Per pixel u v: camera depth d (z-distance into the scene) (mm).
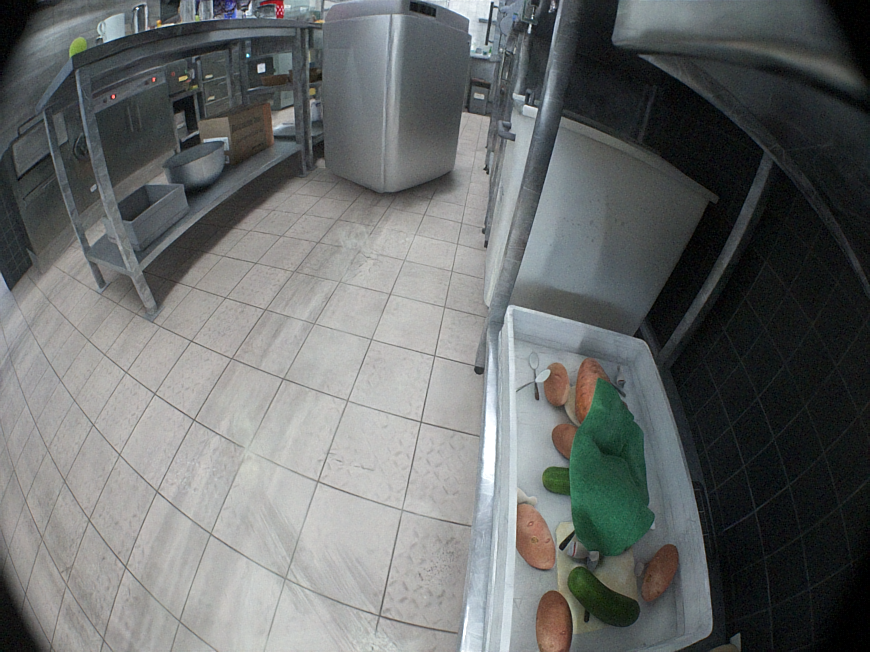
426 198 1686
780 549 211
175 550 414
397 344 920
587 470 431
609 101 975
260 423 679
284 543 506
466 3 3722
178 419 622
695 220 589
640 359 631
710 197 527
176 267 1036
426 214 1541
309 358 839
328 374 812
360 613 445
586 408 483
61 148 742
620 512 375
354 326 947
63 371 555
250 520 518
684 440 546
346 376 817
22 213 530
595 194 642
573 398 577
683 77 109
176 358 745
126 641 213
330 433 697
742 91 74
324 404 748
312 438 680
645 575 329
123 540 365
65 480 355
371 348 896
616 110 988
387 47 1134
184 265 1051
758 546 271
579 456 443
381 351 894
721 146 536
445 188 1832
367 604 459
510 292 680
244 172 1282
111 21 278
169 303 891
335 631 411
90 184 1122
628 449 495
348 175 1708
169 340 783
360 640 408
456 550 554
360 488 620
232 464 590
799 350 287
